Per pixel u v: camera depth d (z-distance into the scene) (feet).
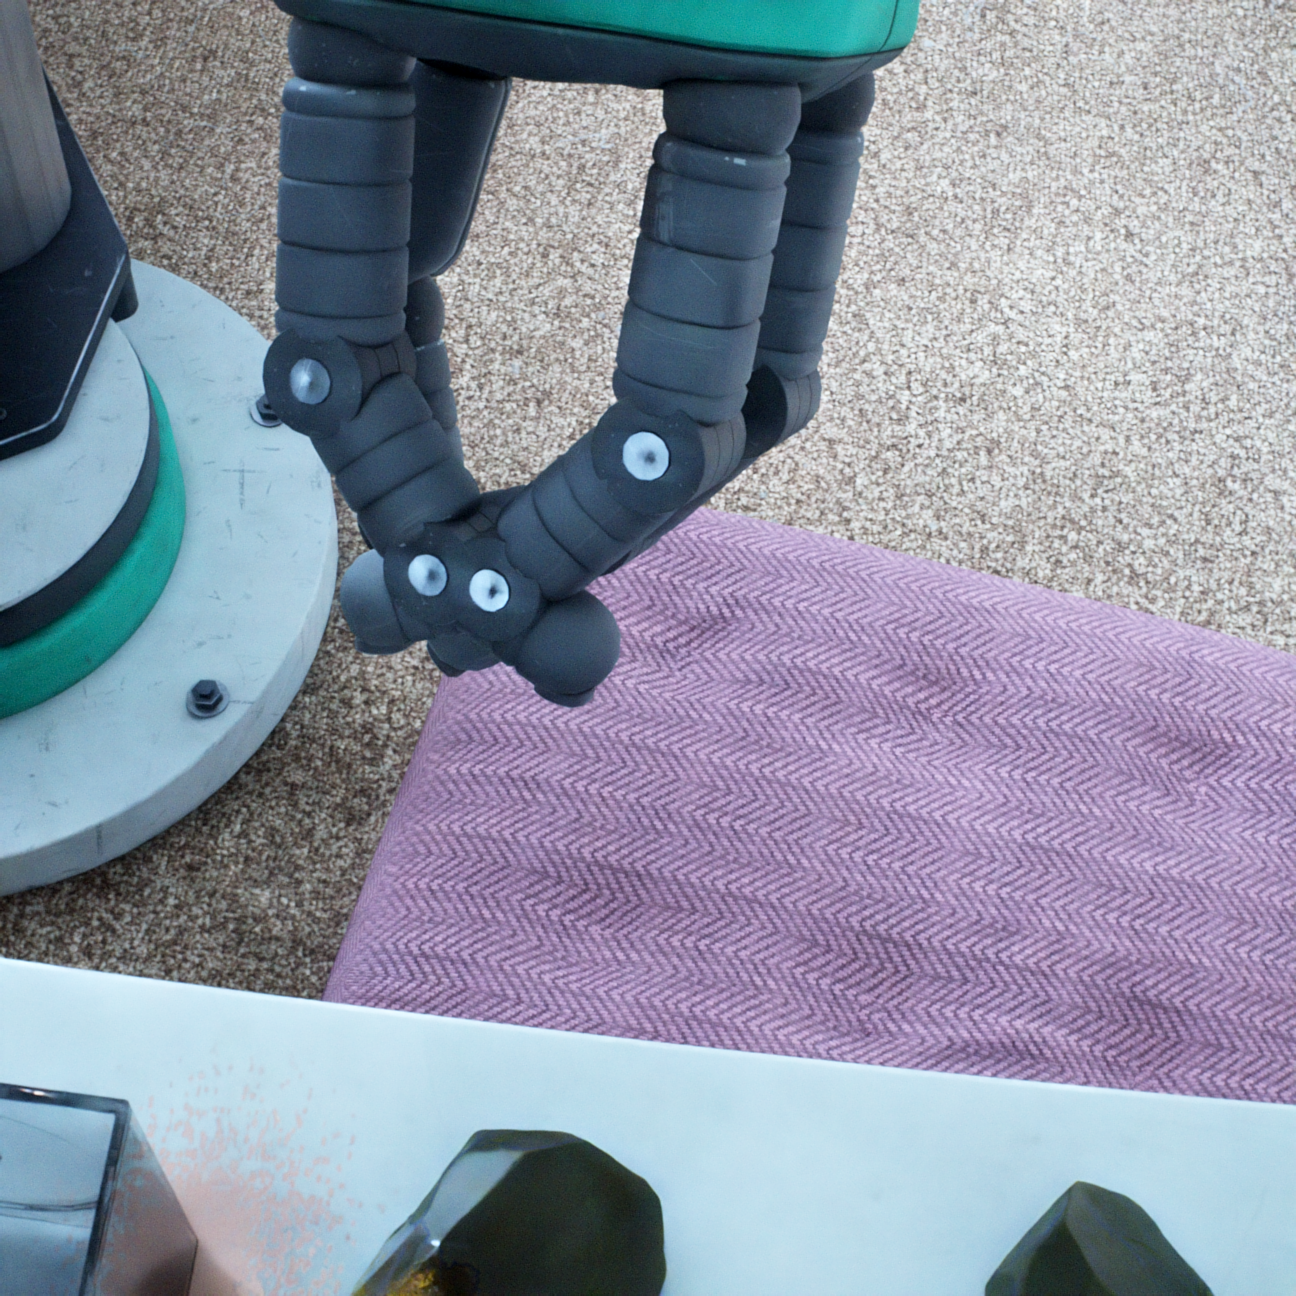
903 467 4.896
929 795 2.769
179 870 4.324
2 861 4.158
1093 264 5.234
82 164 4.600
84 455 4.264
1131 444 4.954
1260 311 5.179
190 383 4.754
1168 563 4.786
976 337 5.100
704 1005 2.604
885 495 4.854
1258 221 5.334
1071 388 5.032
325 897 4.306
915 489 4.866
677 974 2.628
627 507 1.069
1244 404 5.028
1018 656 2.882
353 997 2.669
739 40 0.970
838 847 2.722
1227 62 5.631
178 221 5.214
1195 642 2.929
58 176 4.434
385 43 1.048
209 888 4.306
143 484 4.288
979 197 5.334
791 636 2.878
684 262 1.020
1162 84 5.575
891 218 5.286
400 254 1.105
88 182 4.573
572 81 1.031
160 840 4.357
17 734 4.287
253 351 4.805
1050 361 5.071
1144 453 4.942
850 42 1.002
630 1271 1.398
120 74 5.475
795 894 2.686
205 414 4.711
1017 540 4.804
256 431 4.691
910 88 5.525
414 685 4.564
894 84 5.531
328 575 4.576
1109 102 5.530
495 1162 1.349
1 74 4.073
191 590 4.476
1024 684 2.860
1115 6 5.726
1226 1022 2.619
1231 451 4.954
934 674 2.877
